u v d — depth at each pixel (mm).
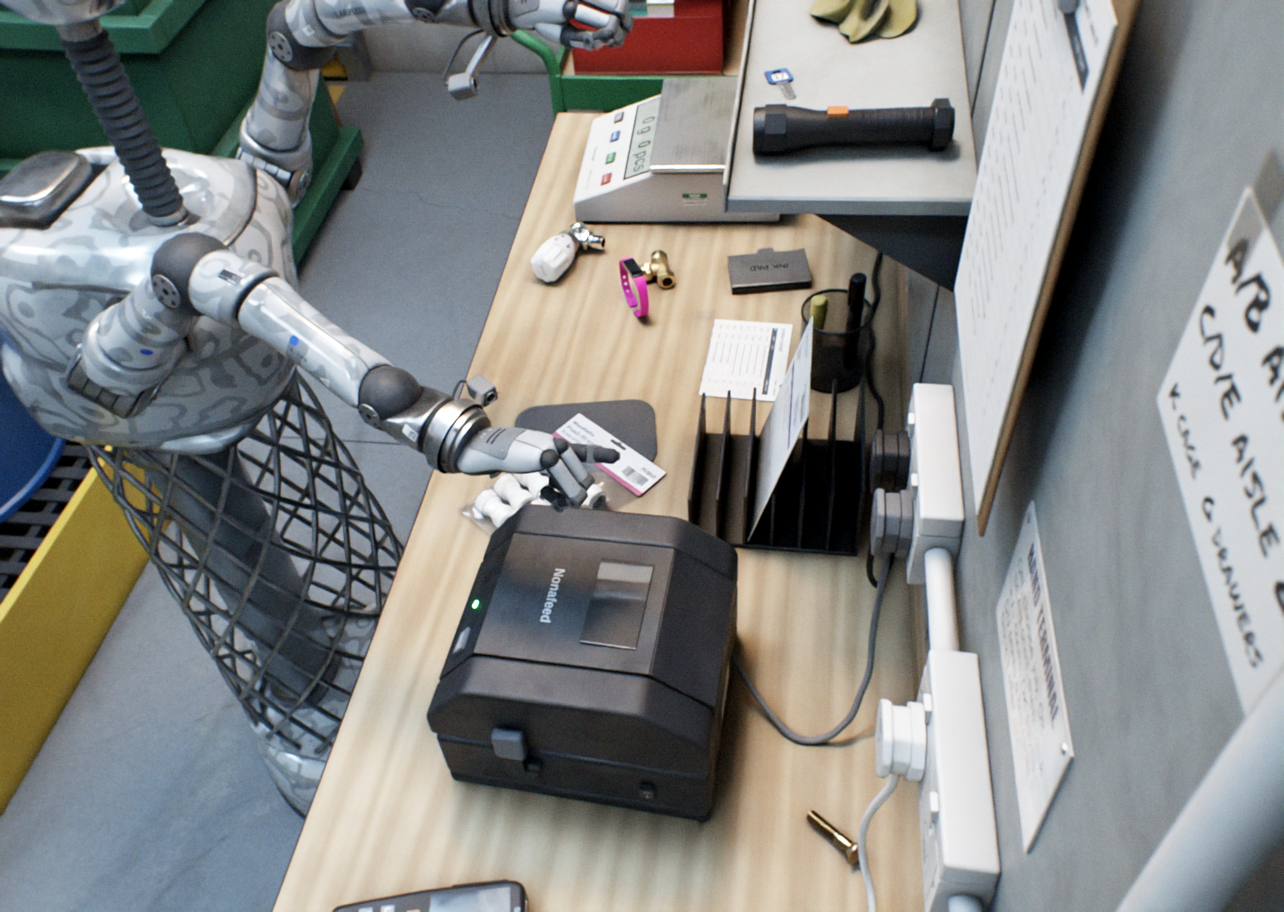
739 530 1198
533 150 3469
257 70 2866
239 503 1598
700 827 979
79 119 2584
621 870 958
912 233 897
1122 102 478
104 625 2276
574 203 1604
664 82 1690
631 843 974
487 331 1477
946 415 874
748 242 1568
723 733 1039
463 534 1232
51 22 975
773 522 1147
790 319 1445
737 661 1047
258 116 1266
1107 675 447
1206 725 346
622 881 952
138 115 1115
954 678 712
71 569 2143
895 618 1112
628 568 959
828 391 1340
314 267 3124
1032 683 565
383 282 3053
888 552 897
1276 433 306
